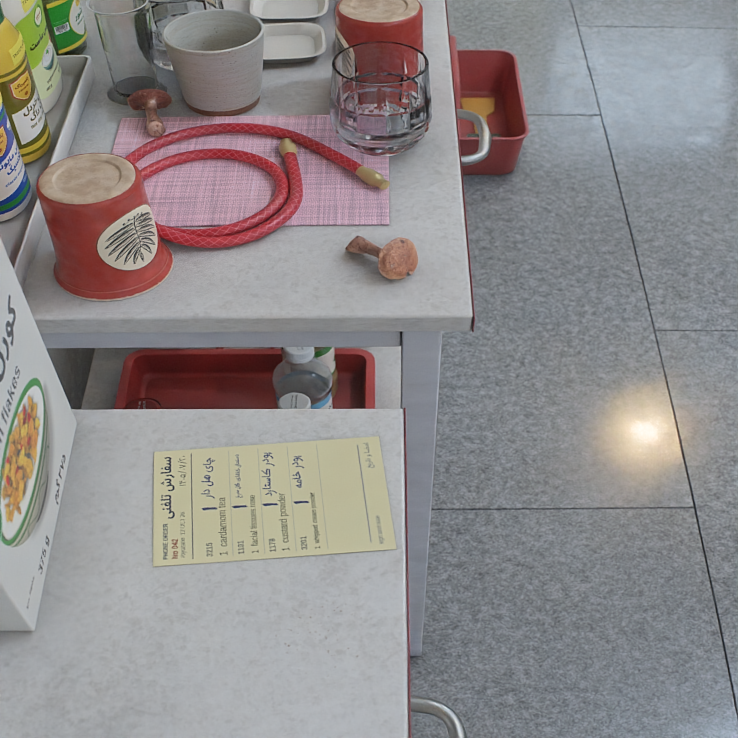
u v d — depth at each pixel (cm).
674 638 152.7
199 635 69.9
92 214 81.0
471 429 178.9
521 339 192.4
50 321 87.1
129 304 87.7
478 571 160.8
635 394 183.5
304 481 78.0
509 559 162.1
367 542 74.4
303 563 73.5
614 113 238.6
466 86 243.0
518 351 190.4
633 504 168.4
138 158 99.5
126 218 82.7
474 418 180.4
